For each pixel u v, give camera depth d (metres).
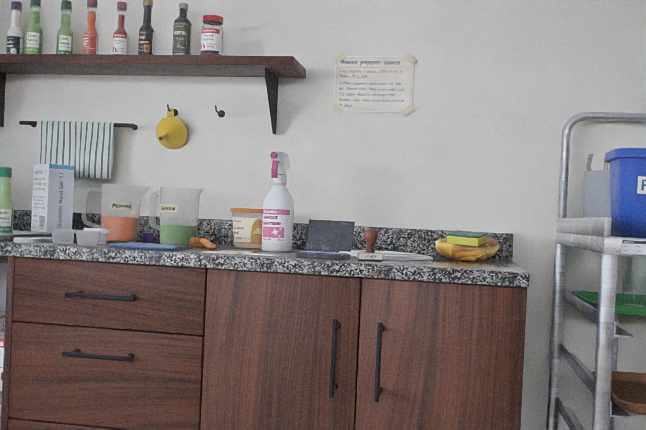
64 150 2.173
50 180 2.039
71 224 2.082
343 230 1.712
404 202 2.051
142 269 1.669
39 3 2.128
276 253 1.777
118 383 1.679
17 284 1.722
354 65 2.072
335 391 1.592
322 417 1.597
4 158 2.262
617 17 1.955
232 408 1.632
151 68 2.064
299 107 2.103
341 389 1.590
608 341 1.315
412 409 1.564
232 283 1.632
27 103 2.249
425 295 1.559
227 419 1.634
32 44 2.114
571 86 1.975
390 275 1.552
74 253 1.676
